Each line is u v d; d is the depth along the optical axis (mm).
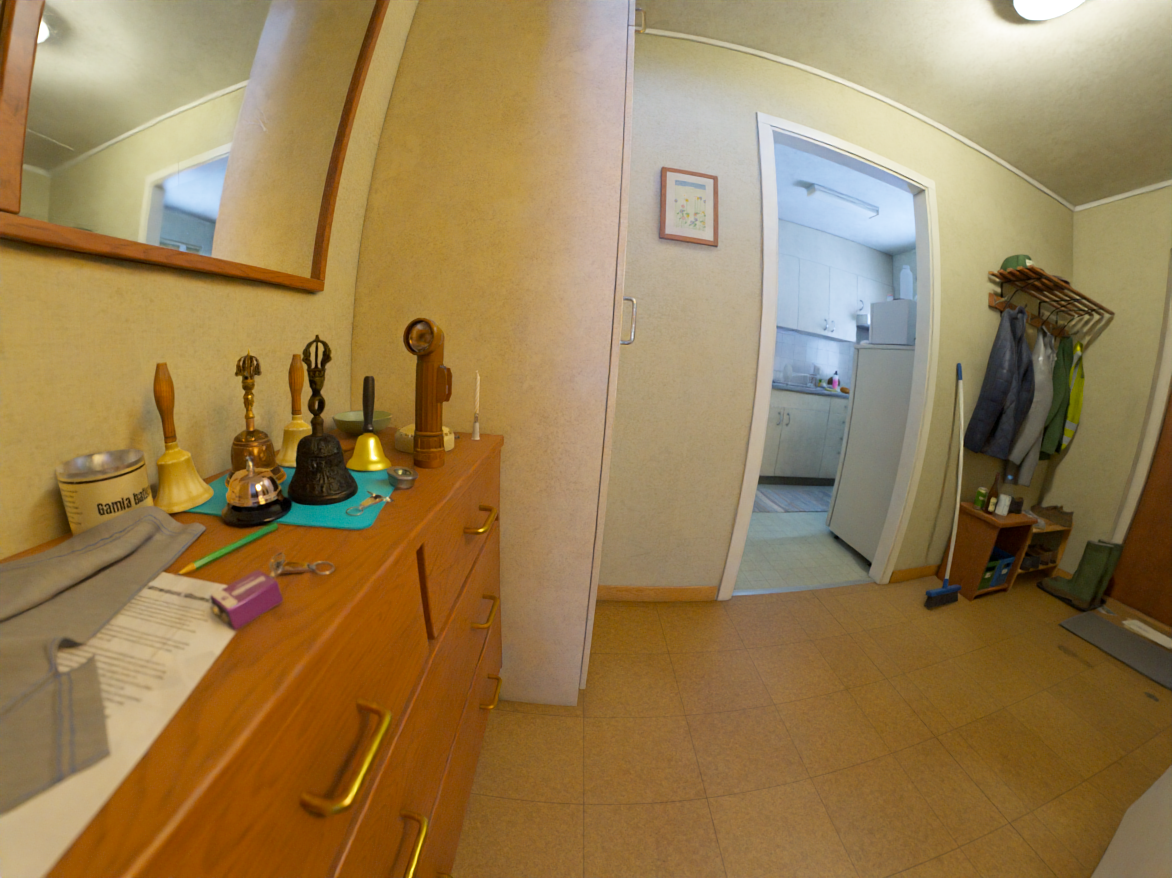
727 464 1468
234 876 73
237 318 436
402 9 562
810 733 806
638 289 1350
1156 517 812
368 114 621
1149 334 818
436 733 382
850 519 2005
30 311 145
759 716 911
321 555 279
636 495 1495
